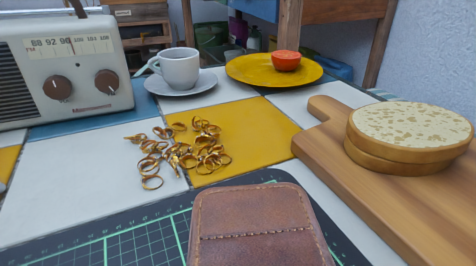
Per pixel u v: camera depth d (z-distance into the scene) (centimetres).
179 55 45.4
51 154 29.9
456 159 26.9
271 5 89.0
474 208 21.6
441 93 95.7
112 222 21.9
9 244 20.5
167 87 44.7
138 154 30.0
